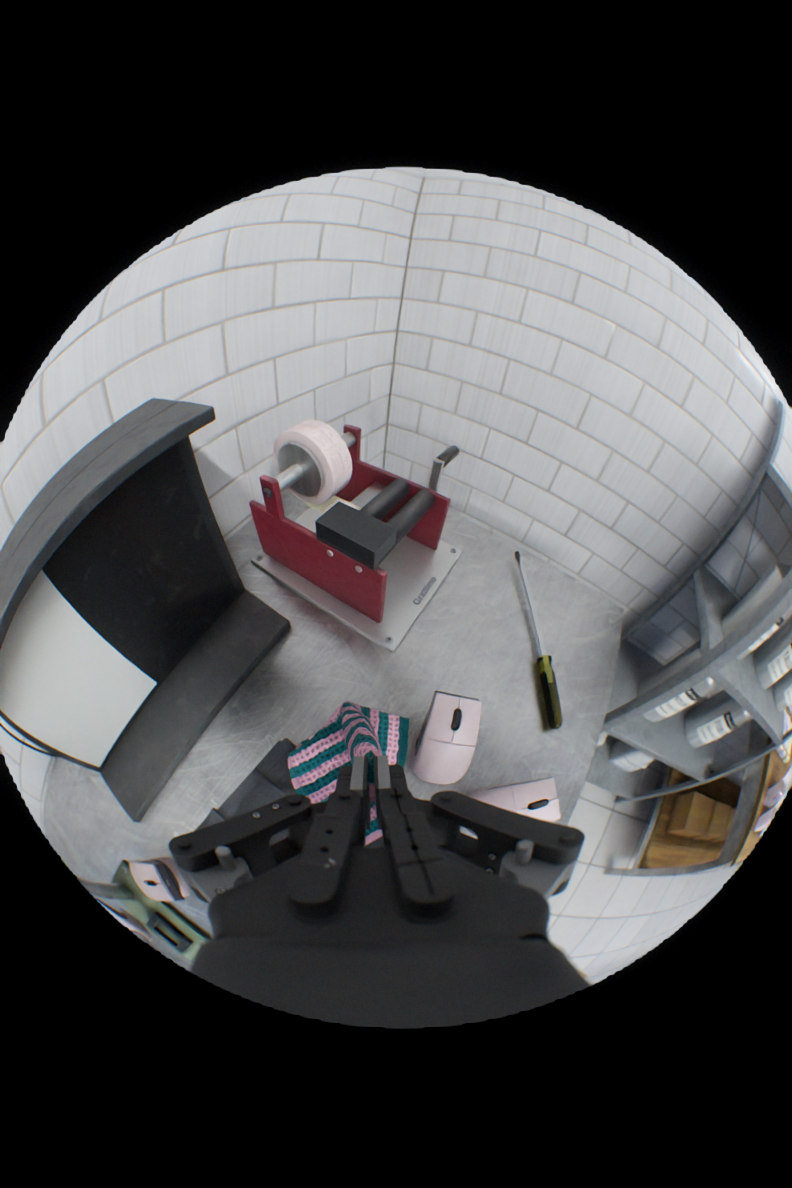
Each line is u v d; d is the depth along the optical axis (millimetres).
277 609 488
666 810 824
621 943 455
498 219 246
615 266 219
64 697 190
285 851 86
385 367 691
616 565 780
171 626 350
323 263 315
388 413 842
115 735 288
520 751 402
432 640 489
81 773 253
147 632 311
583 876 868
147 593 291
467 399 695
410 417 817
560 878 57
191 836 62
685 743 685
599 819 1039
